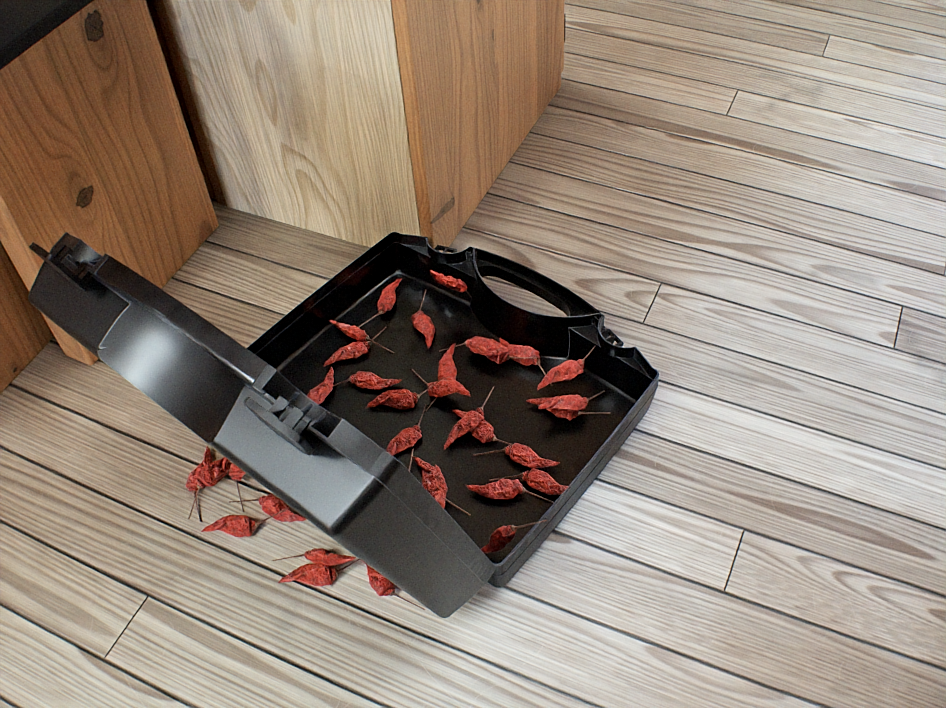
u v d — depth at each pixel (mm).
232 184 1369
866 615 943
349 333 1204
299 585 997
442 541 777
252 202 1380
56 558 1027
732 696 896
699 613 956
